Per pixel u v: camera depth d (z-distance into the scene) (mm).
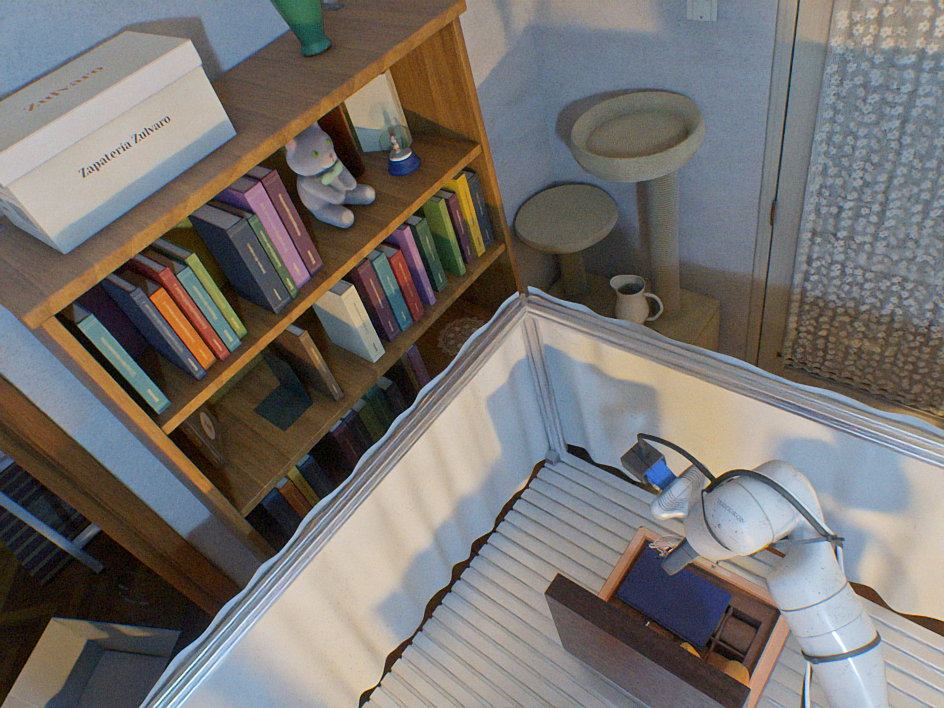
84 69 977
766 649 1269
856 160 1595
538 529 1638
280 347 1382
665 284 2011
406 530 1399
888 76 1446
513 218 2173
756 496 654
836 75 1504
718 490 680
